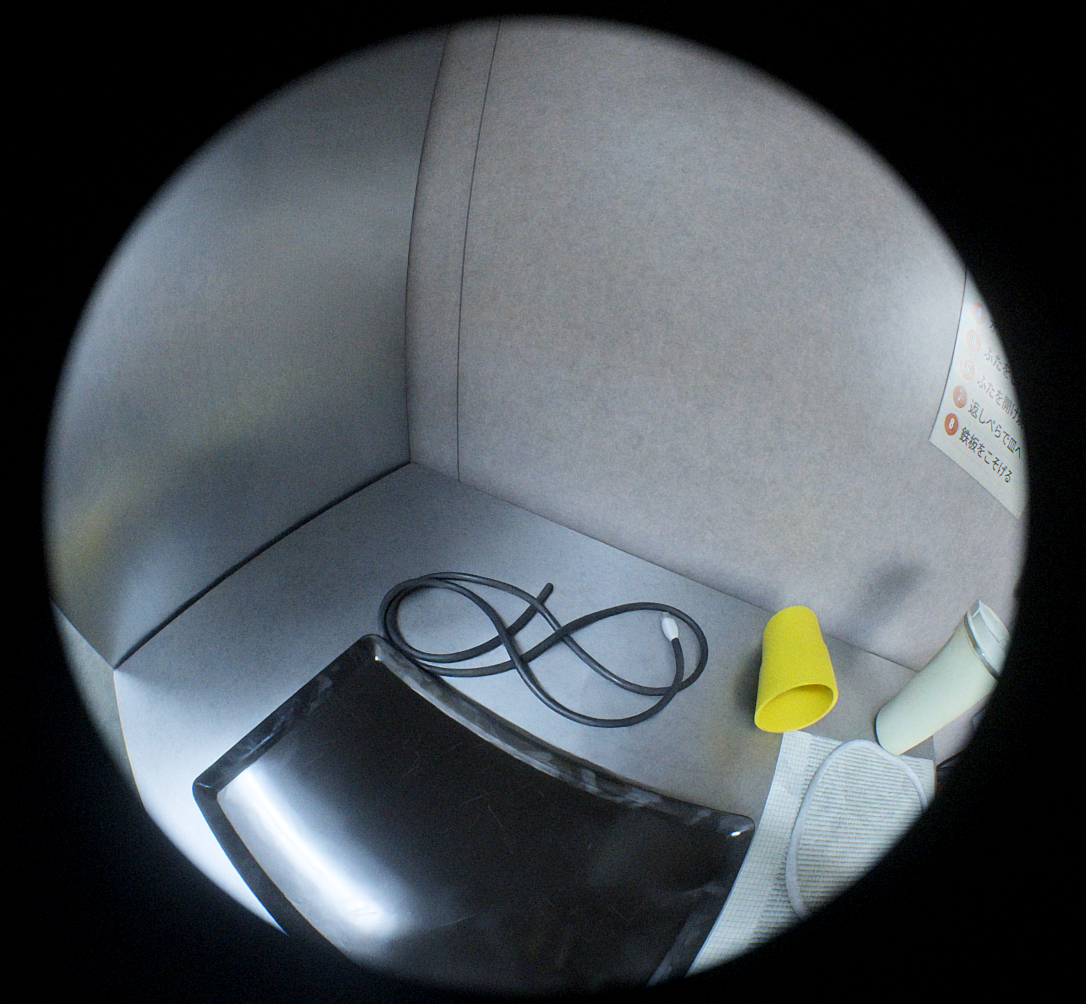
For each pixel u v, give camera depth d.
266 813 0.110
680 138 0.150
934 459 0.152
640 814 0.163
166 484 0.199
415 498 0.466
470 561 0.379
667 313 0.268
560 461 0.408
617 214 0.234
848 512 0.240
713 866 0.112
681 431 0.316
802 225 0.146
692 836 0.139
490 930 0.080
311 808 0.131
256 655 0.230
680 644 0.302
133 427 0.143
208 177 0.081
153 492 0.184
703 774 0.188
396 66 0.116
